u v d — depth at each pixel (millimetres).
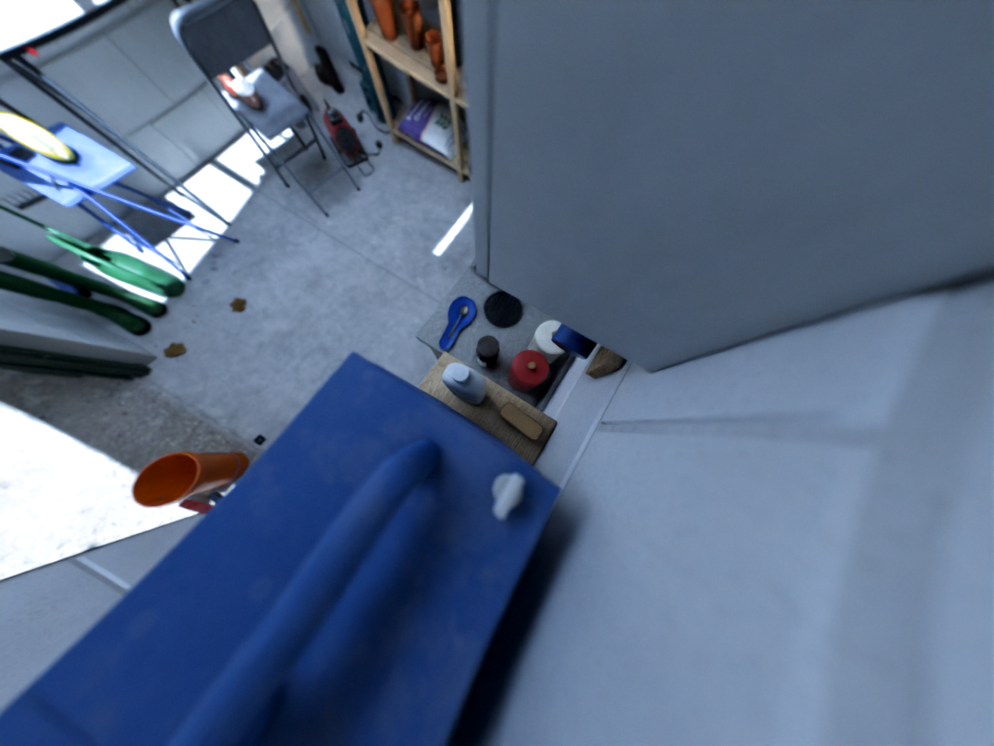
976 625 74
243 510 176
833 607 91
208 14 1300
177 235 1948
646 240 148
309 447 185
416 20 1591
